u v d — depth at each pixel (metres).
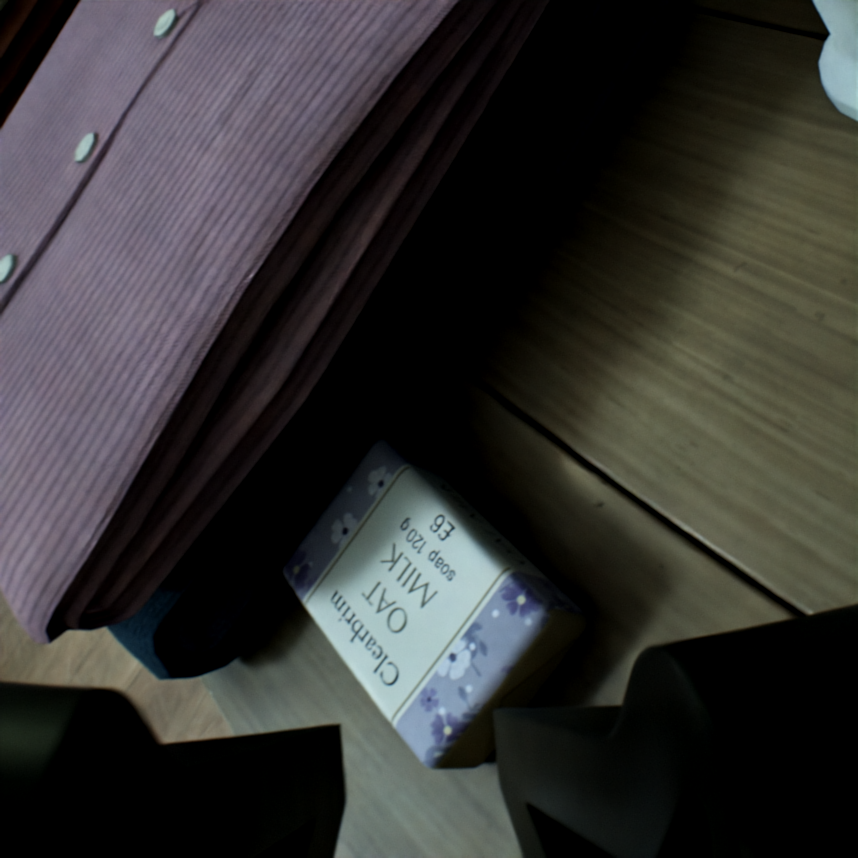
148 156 0.295
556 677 0.224
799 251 0.253
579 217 0.309
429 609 0.229
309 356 0.252
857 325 0.230
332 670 0.264
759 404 0.235
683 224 0.282
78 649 1.392
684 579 0.220
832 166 0.261
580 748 0.062
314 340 0.254
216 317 0.233
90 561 0.231
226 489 0.247
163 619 0.271
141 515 0.231
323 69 0.256
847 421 0.218
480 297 0.303
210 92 0.291
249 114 0.267
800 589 0.201
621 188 0.305
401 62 0.244
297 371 0.252
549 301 0.297
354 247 0.249
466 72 0.260
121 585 0.238
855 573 0.196
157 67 0.327
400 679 0.222
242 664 0.284
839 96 0.262
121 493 0.225
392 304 0.273
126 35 0.369
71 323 0.272
